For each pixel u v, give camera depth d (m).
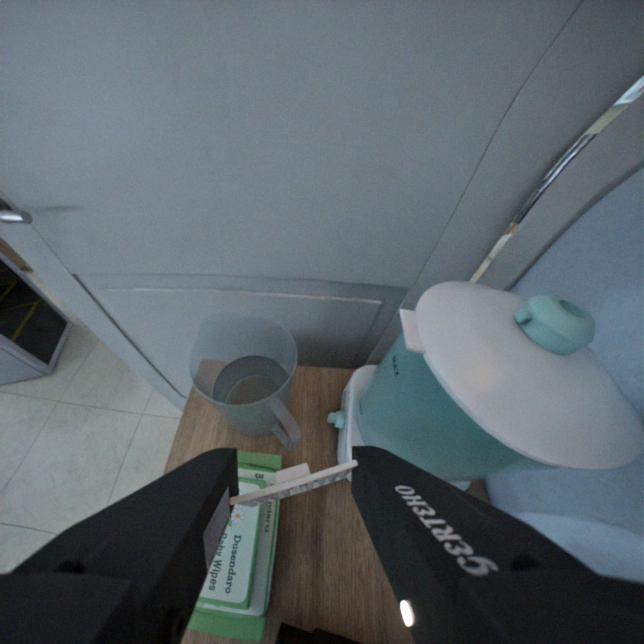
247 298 0.418
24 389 1.093
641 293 0.144
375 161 0.222
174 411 1.078
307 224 0.292
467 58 0.148
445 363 0.120
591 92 0.159
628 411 0.097
